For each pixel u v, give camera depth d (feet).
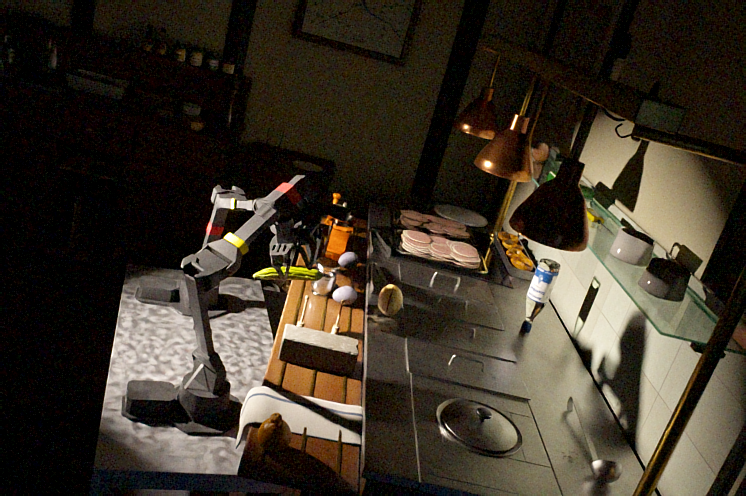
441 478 4.542
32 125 10.952
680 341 5.287
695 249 5.451
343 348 5.861
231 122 11.822
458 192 12.999
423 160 12.749
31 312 10.477
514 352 6.590
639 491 4.574
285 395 5.368
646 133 3.718
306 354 5.825
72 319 10.591
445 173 12.870
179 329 6.995
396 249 8.184
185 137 11.007
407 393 5.408
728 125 5.415
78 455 8.005
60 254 11.801
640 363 5.798
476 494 4.486
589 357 6.795
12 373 9.050
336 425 5.188
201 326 5.387
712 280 5.063
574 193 4.720
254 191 13.023
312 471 4.654
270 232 13.312
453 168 12.835
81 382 9.246
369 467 4.455
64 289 11.348
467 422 5.147
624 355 6.105
